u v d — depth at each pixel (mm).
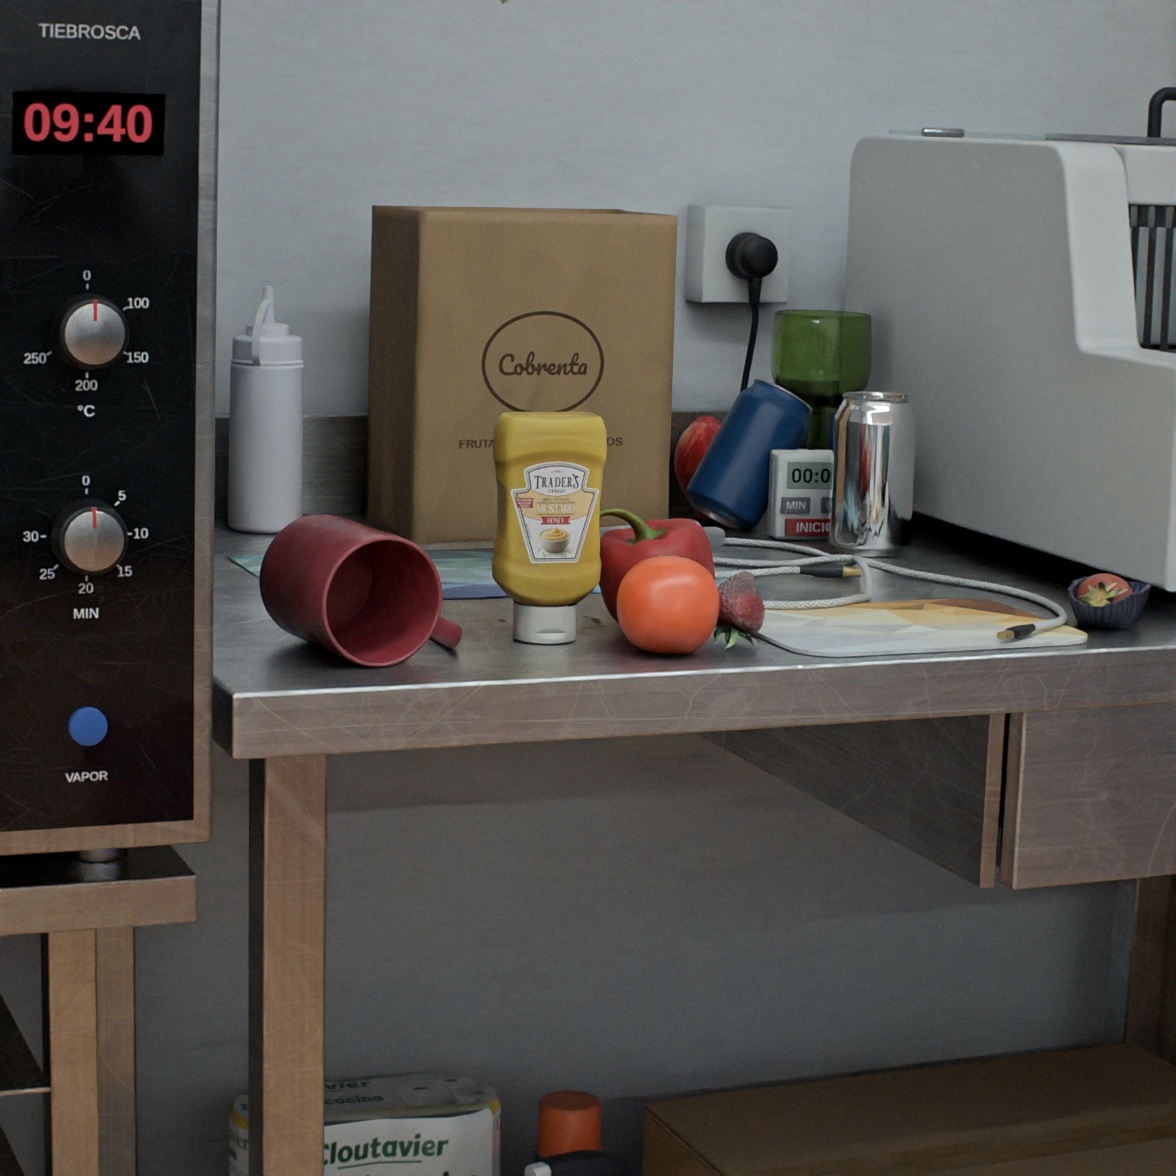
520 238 2112
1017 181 2045
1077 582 1857
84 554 1481
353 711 1577
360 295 2280
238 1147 2162
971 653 1735
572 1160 1980
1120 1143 2230
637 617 1678
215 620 1769
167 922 1601
